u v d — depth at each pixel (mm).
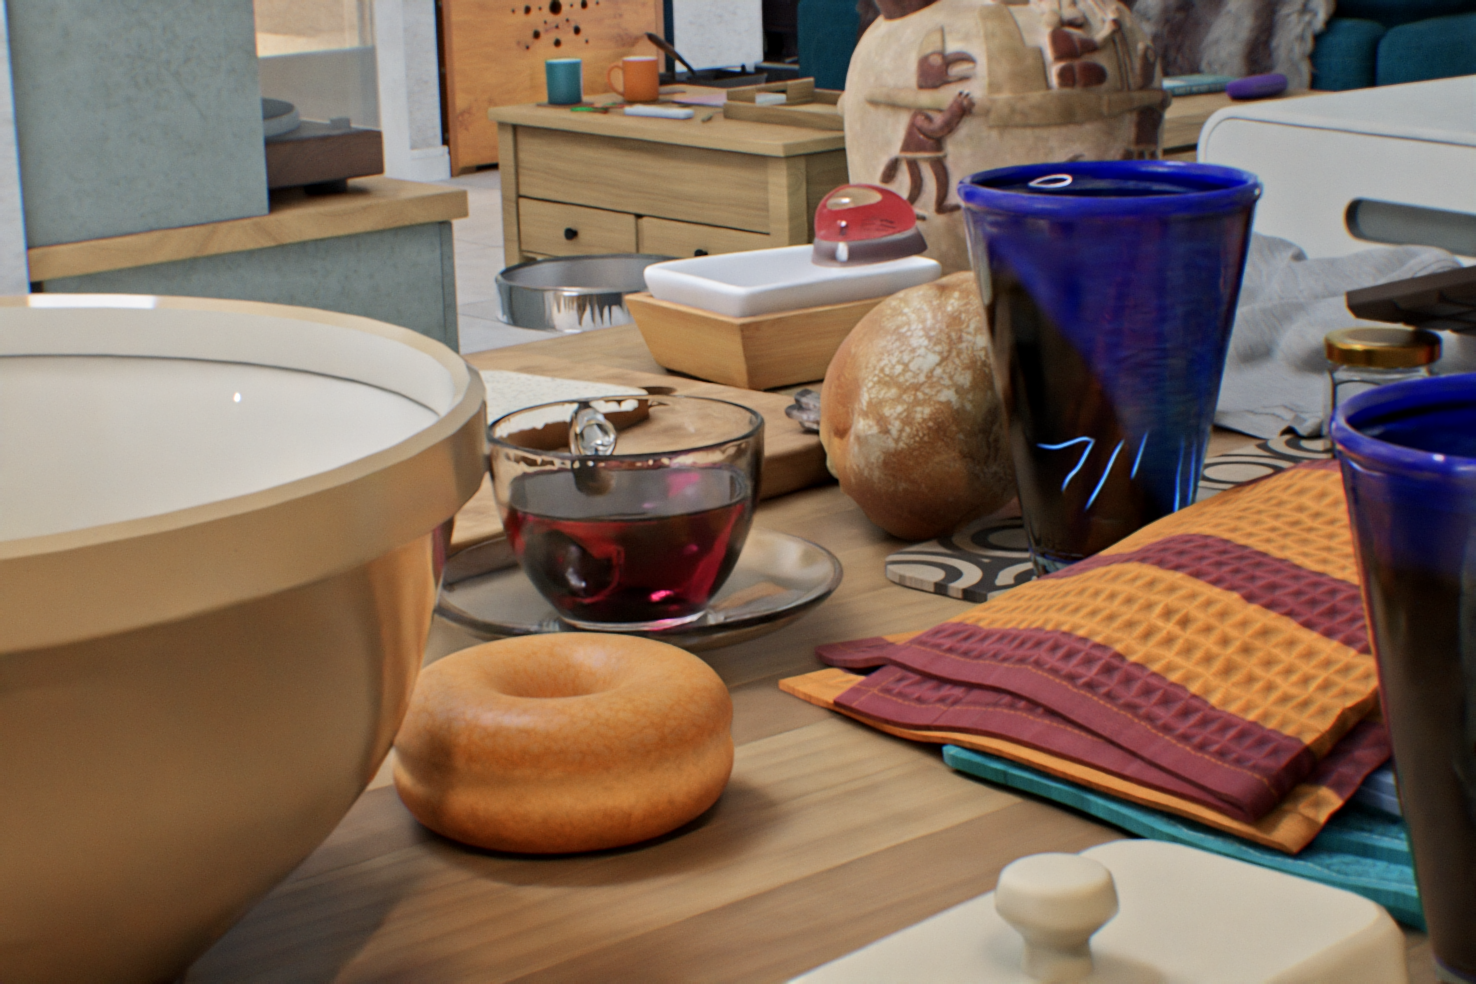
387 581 635
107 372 810
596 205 6549
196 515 577
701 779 794
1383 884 728
